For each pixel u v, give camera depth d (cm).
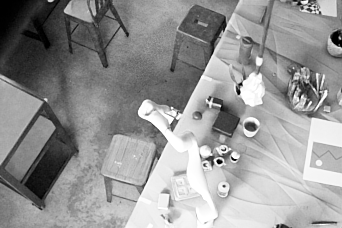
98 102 424.9
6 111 307.7
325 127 307.5
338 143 302.4
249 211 288.0
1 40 32.9
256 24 342.6
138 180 326.2
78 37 454.8
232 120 308.2
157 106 271.3
